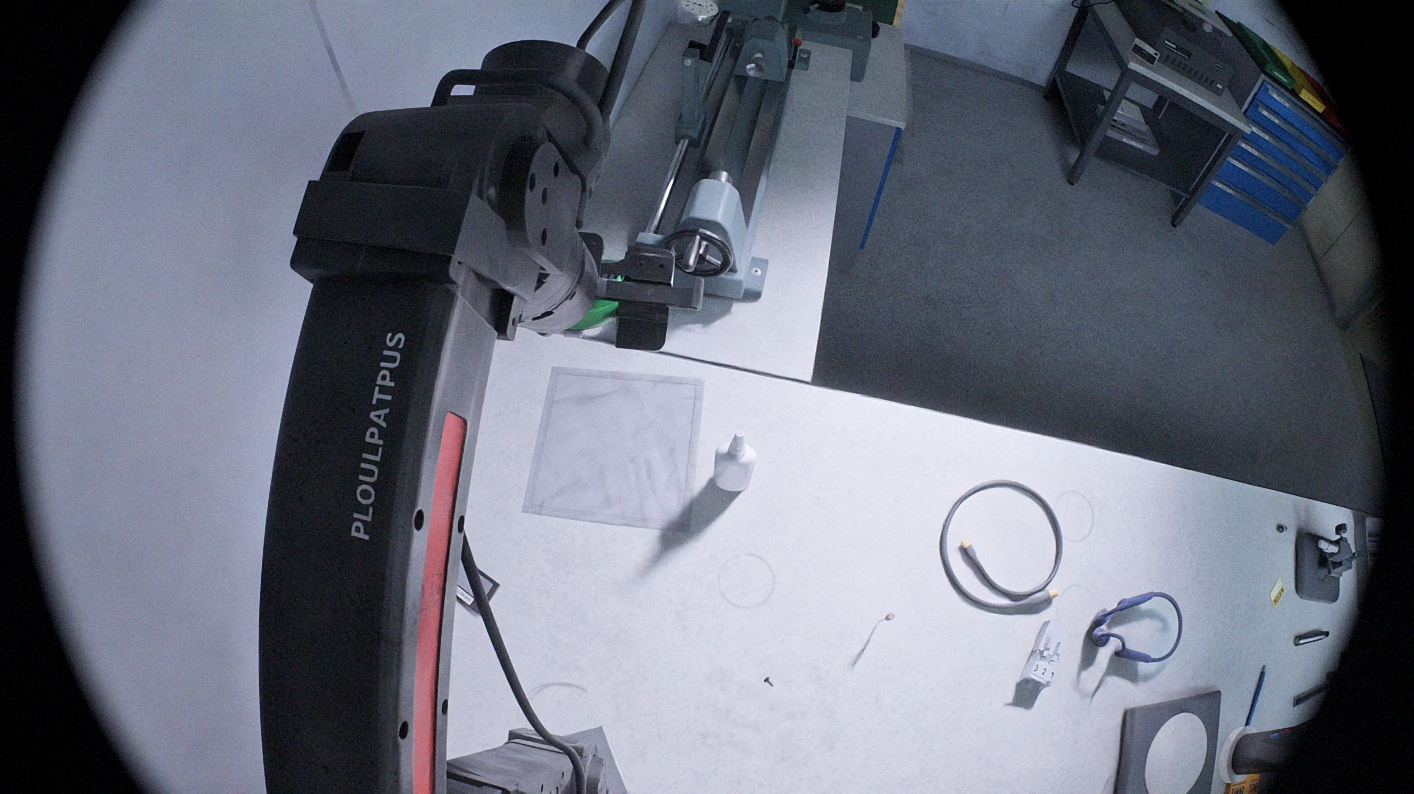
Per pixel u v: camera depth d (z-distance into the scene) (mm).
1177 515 642
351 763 126
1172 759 473
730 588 615
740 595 612
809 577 620
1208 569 605
